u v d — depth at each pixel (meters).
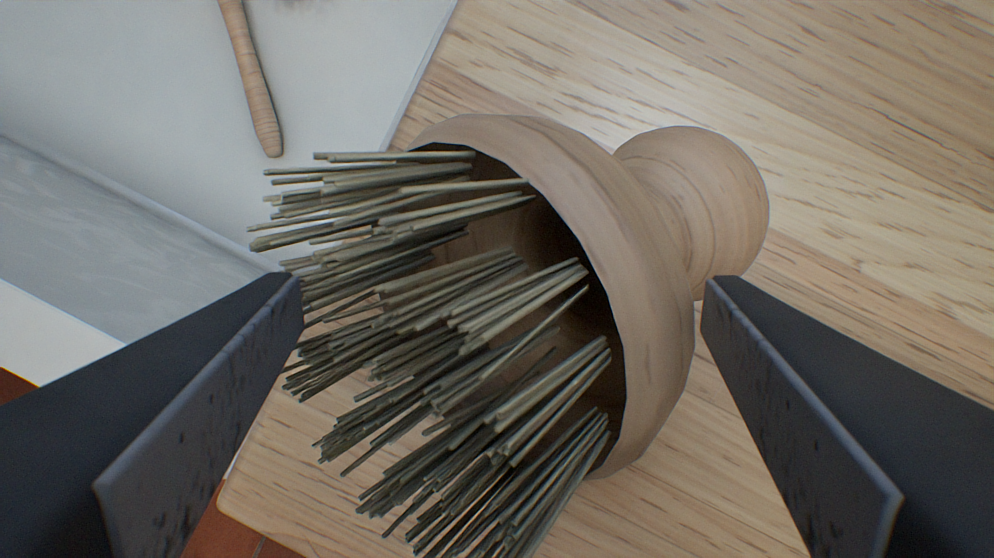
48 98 0.488
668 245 0.102
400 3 0.469
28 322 0.266
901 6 0.200
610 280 0.095
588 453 0.131
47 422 0.064
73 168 0.487
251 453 0.220
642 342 0.097
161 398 0.069
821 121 0.203
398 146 0.212
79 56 0.485
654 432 0.106
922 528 0.052
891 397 0.068
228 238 0.485
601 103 0.207
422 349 0.104
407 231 0.083
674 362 0.101
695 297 0.149
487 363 0.100
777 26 0.203
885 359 0.077
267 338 0.093
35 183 0.413
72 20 0.484
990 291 0.203
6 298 0.266
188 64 0.480
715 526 0.212
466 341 0.082
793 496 0.073
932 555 0.051
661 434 0.211
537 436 0.087
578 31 0.206
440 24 0.251
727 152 0.139
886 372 0.074
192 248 0.444
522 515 0.089
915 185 0.203
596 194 0.097
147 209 0.482
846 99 0.203
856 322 0.206
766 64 0.203
